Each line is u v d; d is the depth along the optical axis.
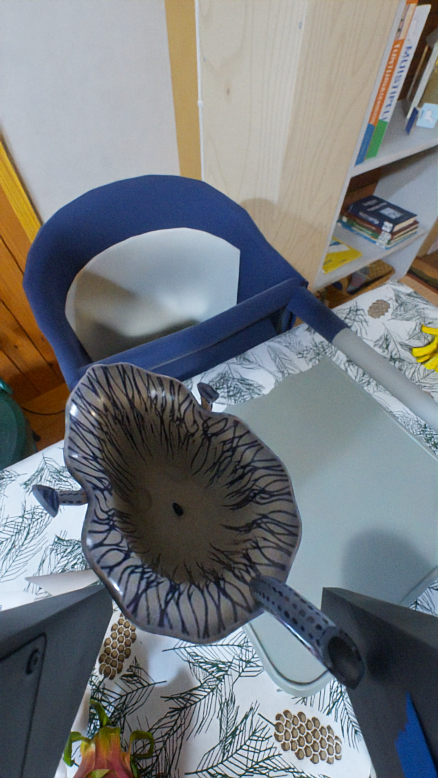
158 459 0.155
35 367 1.100
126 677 0.233
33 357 1.067
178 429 0.134
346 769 0.205
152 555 0.123
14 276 0.856
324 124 0.598
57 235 0.405
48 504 0.091
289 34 0.481
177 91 0.767
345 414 0.359
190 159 0.856
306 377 0.390
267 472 0.116
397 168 1.204
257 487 0.118
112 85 0.711
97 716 0.221
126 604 0.087
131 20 0.657
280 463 0.114
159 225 0.485
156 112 0.796
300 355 0.409
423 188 1.164
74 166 0.775
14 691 0.051
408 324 0.444
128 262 0.494
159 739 0.215
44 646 0.059
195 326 0.400
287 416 0.358
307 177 0.665
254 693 0.227
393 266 1.402
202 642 0.085
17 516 0.298
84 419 0.113
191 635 0.086
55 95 0.669
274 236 0.732
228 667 0.235
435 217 1.176
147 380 0.124
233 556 0.114
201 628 0.087
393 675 0.058
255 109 0.598
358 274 1.411
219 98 0.660
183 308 0.613
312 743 0.212
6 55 0.594
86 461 0.108
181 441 0.140
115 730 0.203
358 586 0.262
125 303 0.537
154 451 0.152
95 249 0.452
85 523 0.096
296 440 0.341
